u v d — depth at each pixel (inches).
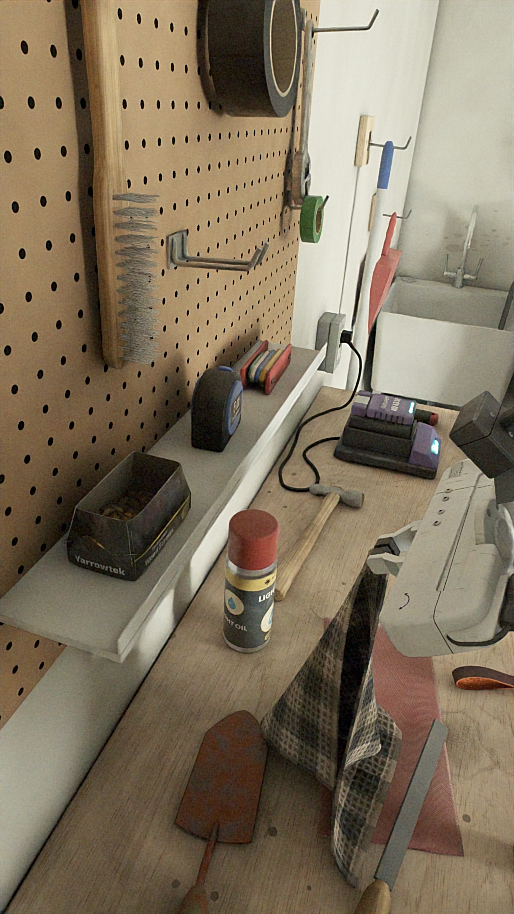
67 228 14.70
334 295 56.84
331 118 41.04
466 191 97.70
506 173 94.60
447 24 87.67
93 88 13.57
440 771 26.11
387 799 24.88
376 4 46.80
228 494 19.81
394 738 27.02
